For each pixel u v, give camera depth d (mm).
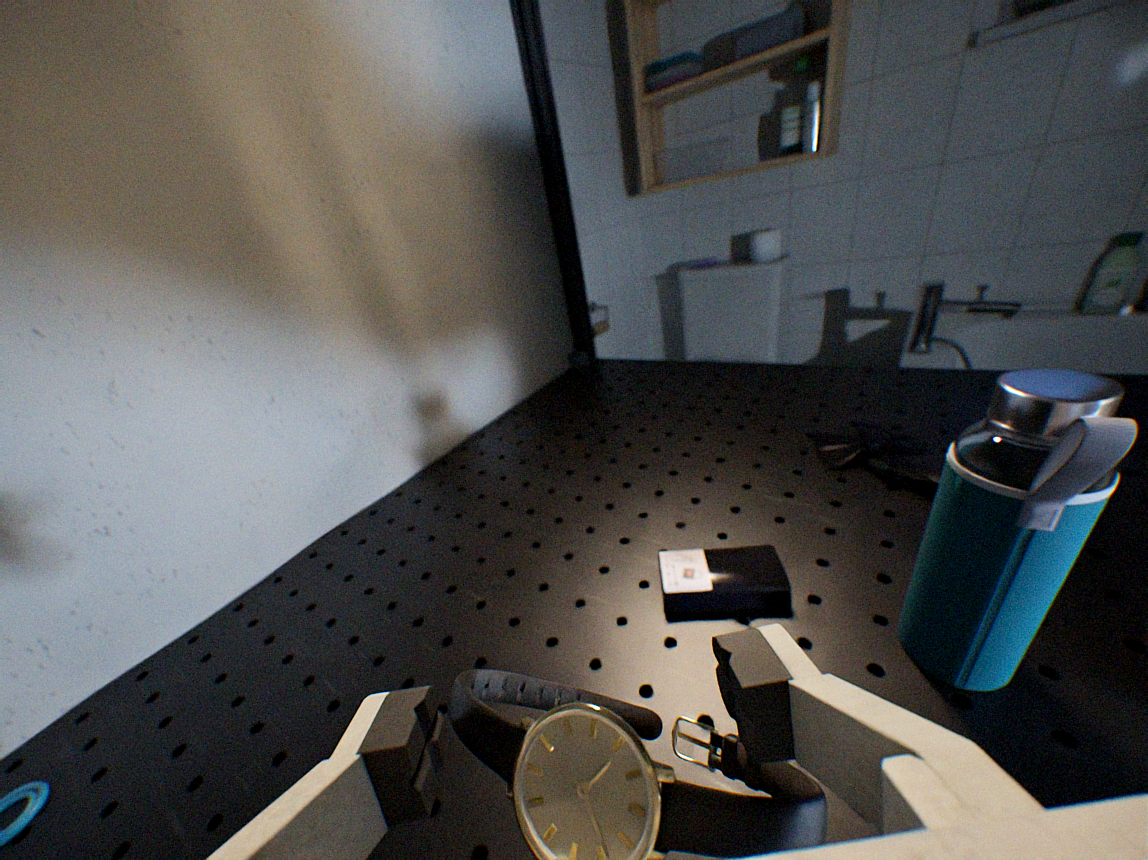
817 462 577
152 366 475
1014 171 1153
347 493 679
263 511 586
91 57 411
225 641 504
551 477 674
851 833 262
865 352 1571
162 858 322
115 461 460
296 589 561
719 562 424
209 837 328
